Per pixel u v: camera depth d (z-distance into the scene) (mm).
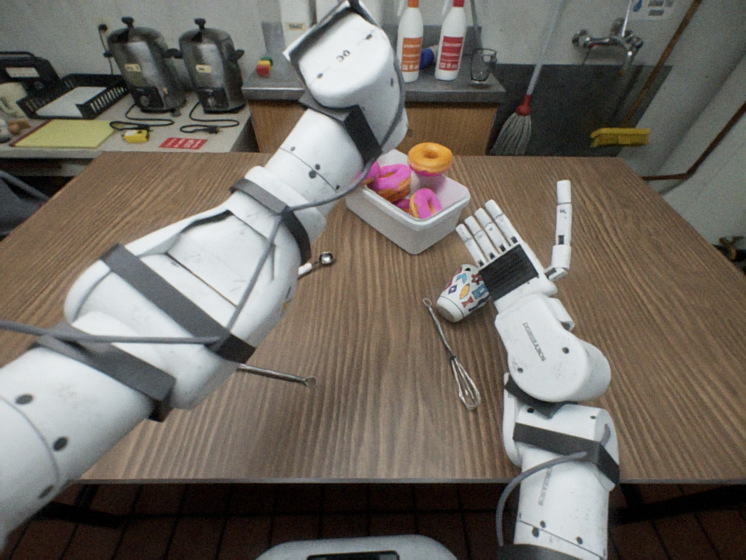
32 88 1380
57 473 190
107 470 425
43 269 661
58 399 196
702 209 1506
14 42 1401
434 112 1206
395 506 1065
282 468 429
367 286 643
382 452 444
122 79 1434
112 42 1163
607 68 1500
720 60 1486
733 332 584
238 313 247
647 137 1644
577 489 311
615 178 929
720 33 1411
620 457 445
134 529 1016
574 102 1608
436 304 582
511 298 449
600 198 861
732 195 1409
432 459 439
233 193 321
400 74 313
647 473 432
